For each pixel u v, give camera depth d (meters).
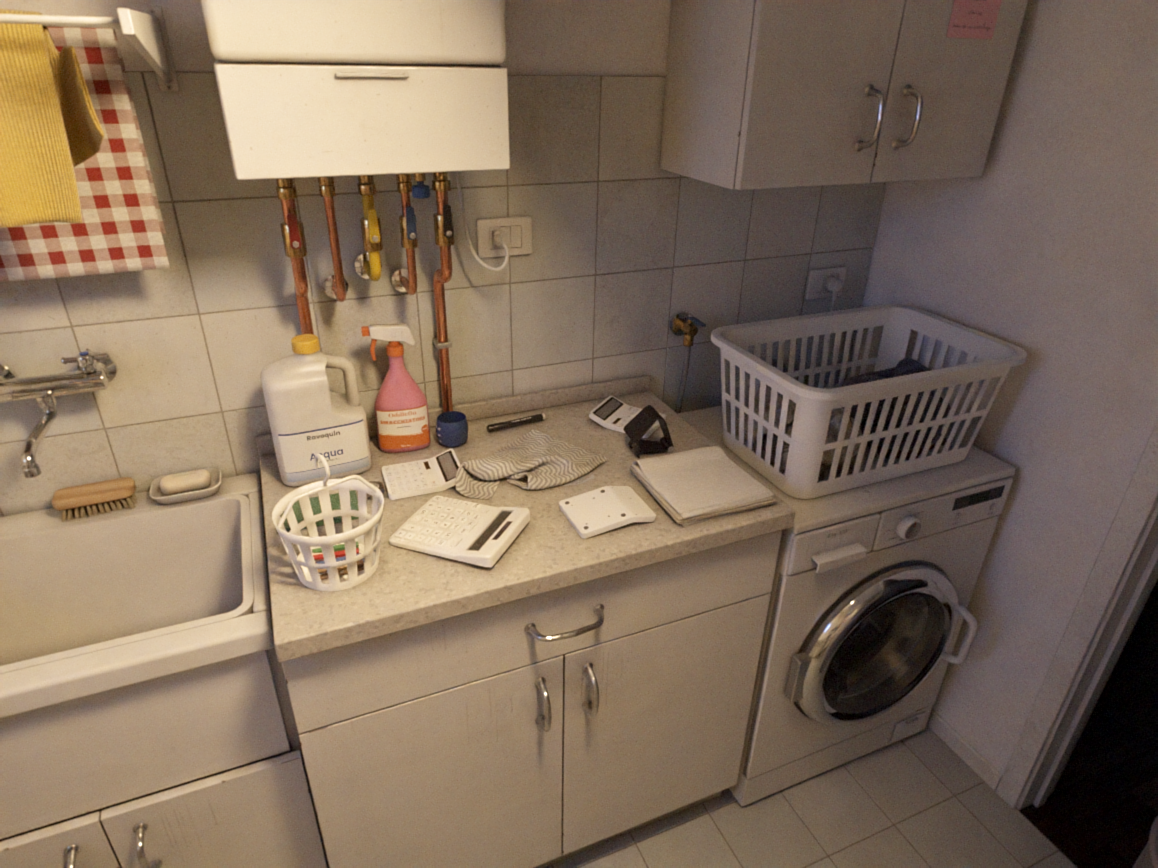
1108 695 2.123
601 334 1.691
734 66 1.275
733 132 1.309
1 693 0.976
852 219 1.839
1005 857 1.685
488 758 1.330
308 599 1.093
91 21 0.797
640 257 1.644
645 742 1.502
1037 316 1.533
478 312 1.546
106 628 1.411
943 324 1.663
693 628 1.402
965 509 1.578
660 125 1.526
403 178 1.252
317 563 1.137
